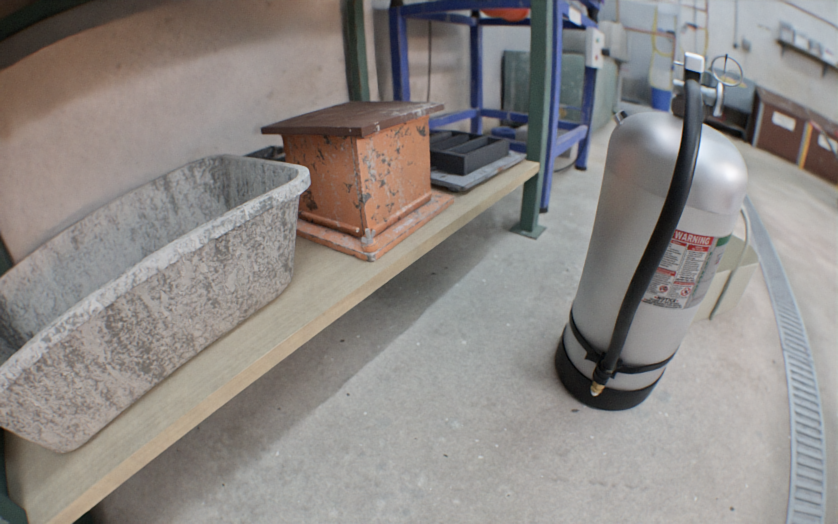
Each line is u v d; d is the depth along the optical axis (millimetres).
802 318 524
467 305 671
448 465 405
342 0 843
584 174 1293
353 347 589
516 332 604
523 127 1576
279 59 787
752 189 1311
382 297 700
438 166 663
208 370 295
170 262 228
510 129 1759
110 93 460
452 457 415
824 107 1849
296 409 479
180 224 460
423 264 792
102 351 197
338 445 431
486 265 780
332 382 525
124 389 228
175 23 508
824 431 273
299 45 814
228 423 447
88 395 189
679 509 293
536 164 767
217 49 632
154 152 614
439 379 528
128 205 382
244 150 822
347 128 367
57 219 444
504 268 768
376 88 1117
